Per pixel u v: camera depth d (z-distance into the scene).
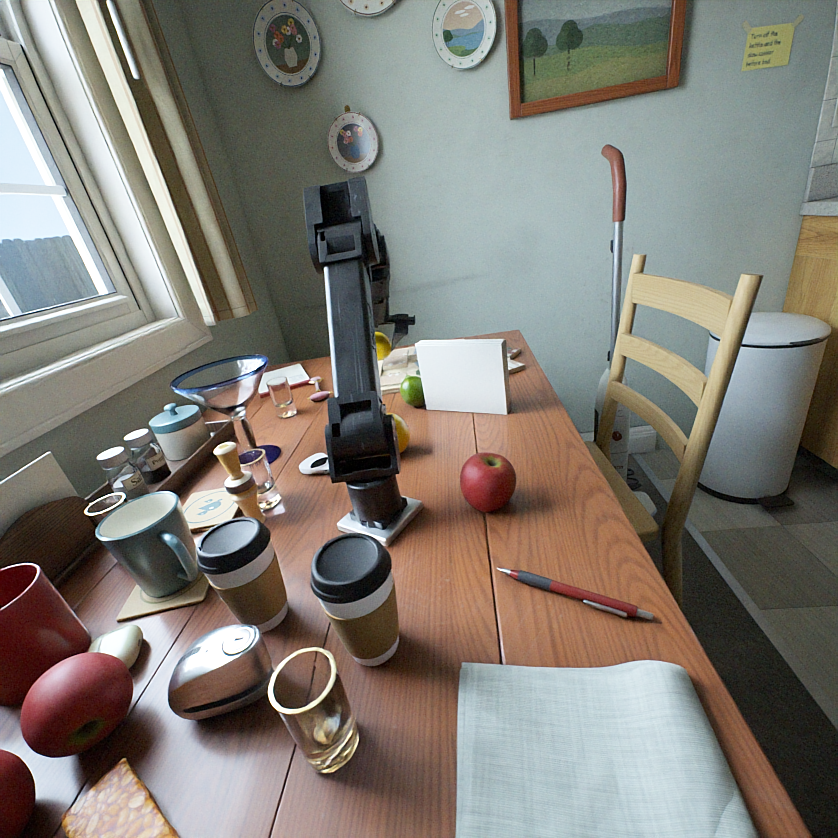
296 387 1.067
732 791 0.250
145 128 0.945
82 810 0.292
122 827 0.279
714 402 0.725
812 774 0.824
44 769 0.334
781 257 1.495
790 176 1.386
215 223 1.029
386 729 0.319
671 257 1.514
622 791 0.261
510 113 1.330
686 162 1.383
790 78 1.275
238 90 1.362
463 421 0.754
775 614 1.118
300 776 0.301
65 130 0.904
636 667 0.314
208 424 0.866
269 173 1.464
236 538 0.385
